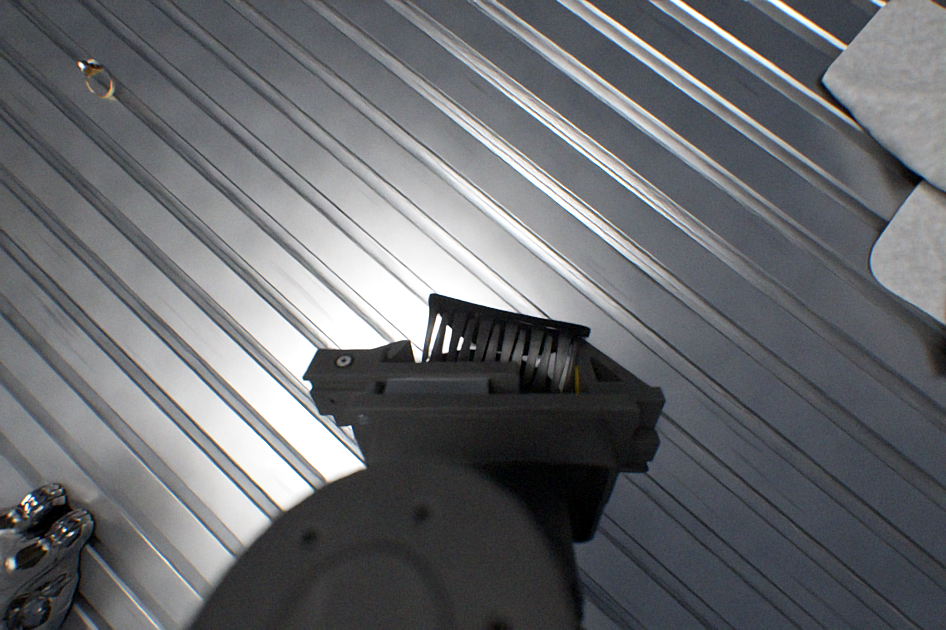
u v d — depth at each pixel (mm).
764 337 222
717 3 236
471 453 125
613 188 235
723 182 237
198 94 279
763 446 219
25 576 225
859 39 226
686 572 219
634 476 236
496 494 59
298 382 259
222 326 255
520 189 241
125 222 278
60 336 265
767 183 227
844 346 227
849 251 221
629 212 234
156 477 252
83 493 256
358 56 256
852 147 224
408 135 252
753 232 226
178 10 277
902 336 216
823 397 221
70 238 278
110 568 253
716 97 234
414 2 255
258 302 253
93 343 262
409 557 55
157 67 283
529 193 240
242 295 254
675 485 222
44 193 272
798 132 227
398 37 254
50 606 237
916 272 215
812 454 216
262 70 262
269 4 264
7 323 269
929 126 203
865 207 223
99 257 265
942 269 215
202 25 268
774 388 220
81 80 275
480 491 60
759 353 233
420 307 242
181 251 260
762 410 220
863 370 217
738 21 234
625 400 134
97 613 257
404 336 243
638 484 236
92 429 258
